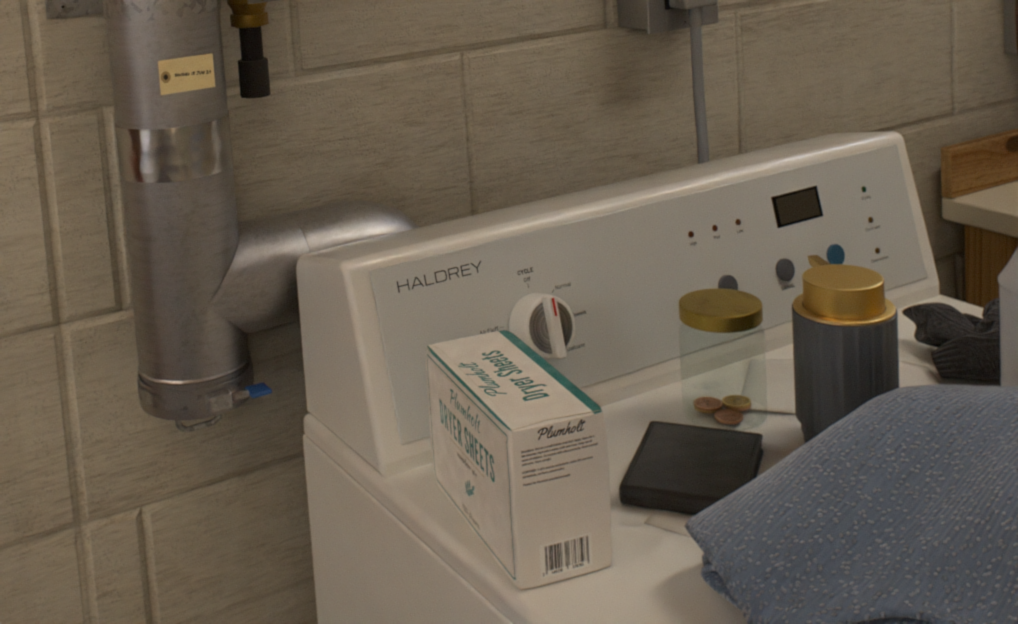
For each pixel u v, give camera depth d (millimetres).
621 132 1463
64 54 1148
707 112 1524
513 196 1396
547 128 1412
